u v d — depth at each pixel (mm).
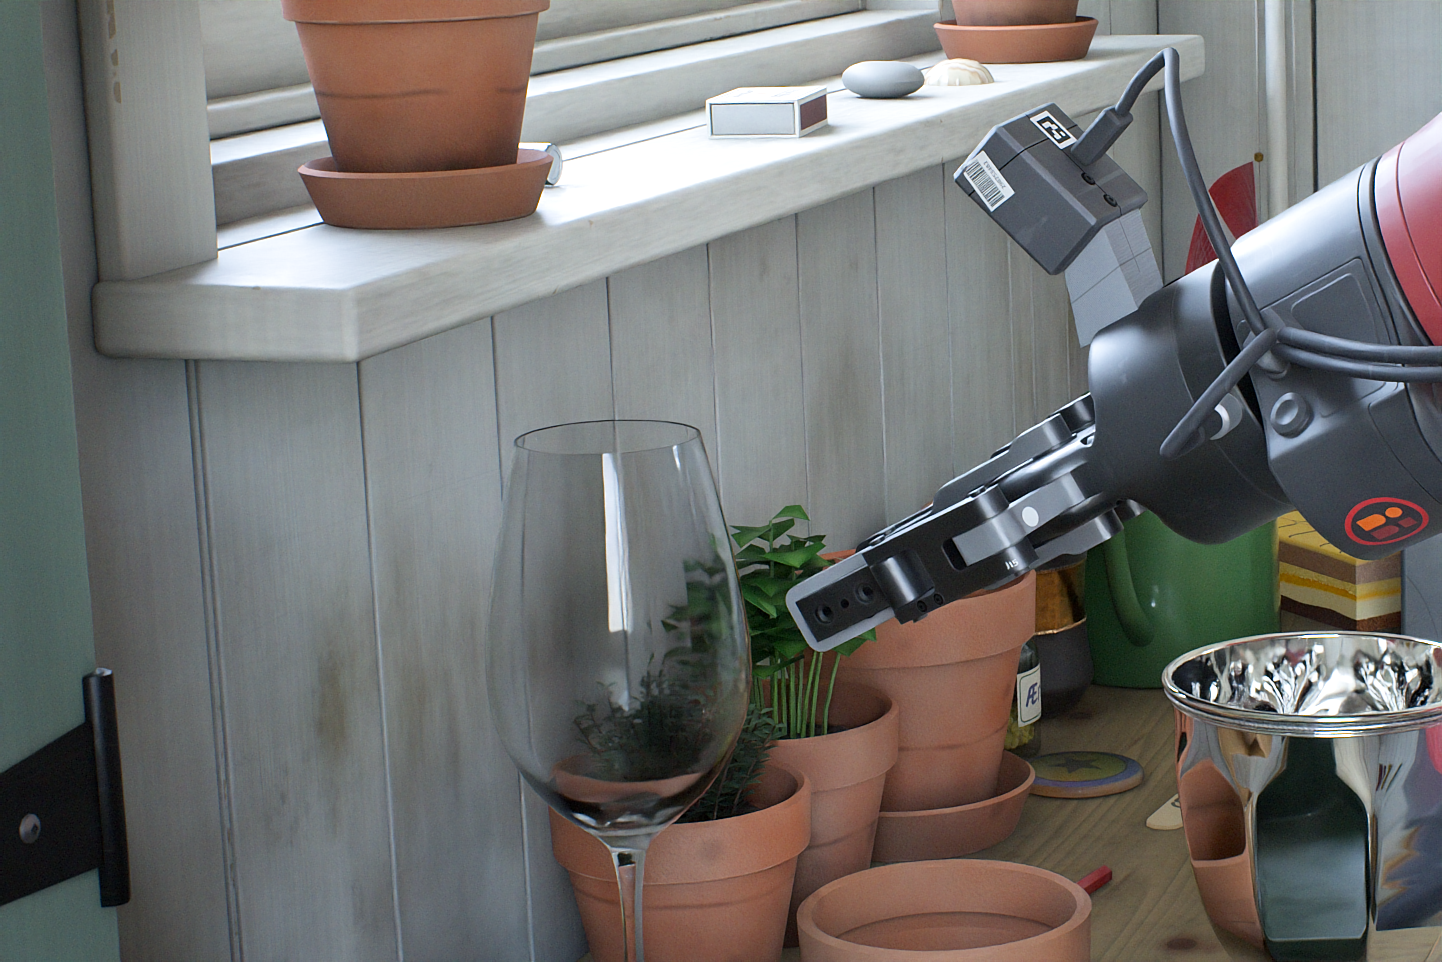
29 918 675
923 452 1615
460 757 1172
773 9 1603
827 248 1487
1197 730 970
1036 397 1780
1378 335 904
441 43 1034
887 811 1335
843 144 1275
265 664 1047
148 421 981
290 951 1067
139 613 979
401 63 1034
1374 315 906
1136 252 977
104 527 961
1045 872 1053
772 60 1501
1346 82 1949
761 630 1224
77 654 688
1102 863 1324
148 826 987
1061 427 983
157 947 994
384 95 1038
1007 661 1338
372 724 1112
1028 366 1765
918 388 1605
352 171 1055
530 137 1277
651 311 1312
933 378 1625
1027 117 976
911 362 1595
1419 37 1931
